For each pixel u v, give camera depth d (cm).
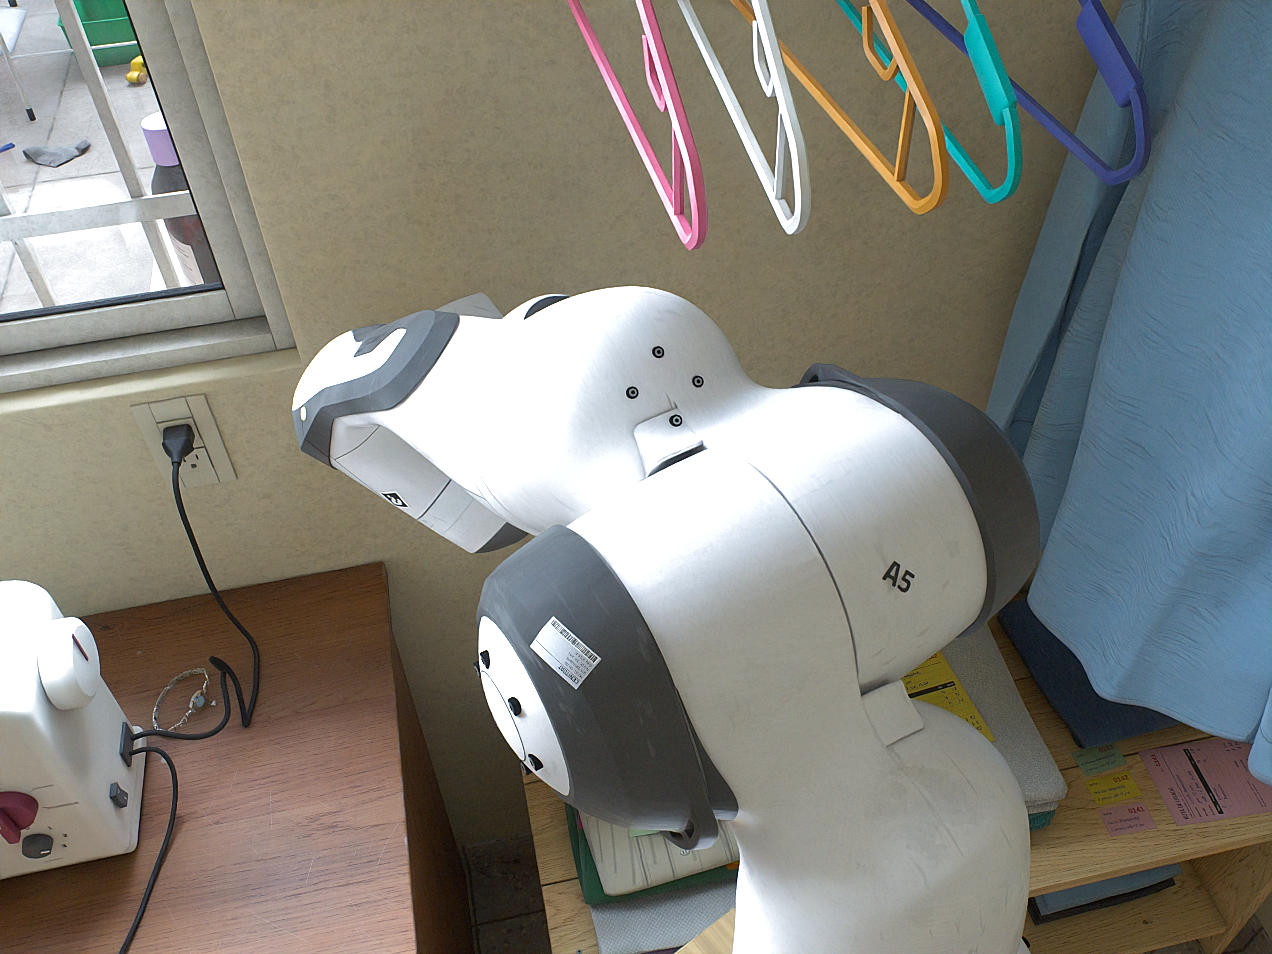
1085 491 104.3
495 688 38.3
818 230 112.9
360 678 120.0
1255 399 84.3
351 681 119.8
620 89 61.9
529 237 106.3
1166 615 102.3
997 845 37.7
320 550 128.7
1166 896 168.1
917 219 114.5
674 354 44.2
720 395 44.7
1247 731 103.7
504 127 98.2
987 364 131.0
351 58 91.3
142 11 91.0
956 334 126.7
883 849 37.3
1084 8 53.3
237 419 113.6
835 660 38.2
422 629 142.0
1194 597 99.6
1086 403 108.8
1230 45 77.6
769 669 37.1
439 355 57.2
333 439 72.6
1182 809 140.0
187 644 123.9
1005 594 42.2
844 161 108.0
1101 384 97.3
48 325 108.4
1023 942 61.5
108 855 102.9
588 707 35.6
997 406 121.0
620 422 43.5
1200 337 88.8
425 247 104.7
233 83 90.7
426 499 74.5
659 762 36.4
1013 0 100.2
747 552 37.4
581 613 36.2
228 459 116.2
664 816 37.8
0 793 92.7
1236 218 81.9
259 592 128.7
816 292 118.3
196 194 102.6
